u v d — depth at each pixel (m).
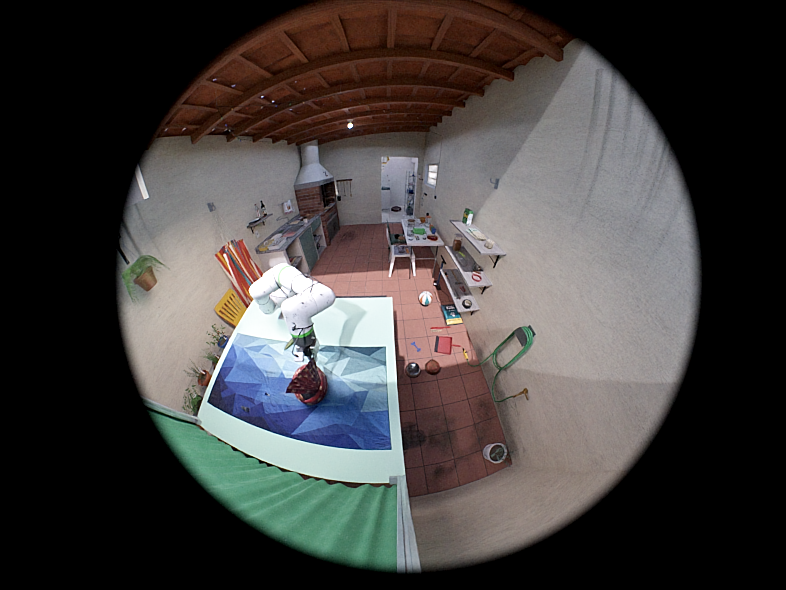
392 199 6.984
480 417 1.176
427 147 3.425
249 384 0.592
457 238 2.336
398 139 3.481
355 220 4.924
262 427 0.427
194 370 0.493
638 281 0.247
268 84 0.385
